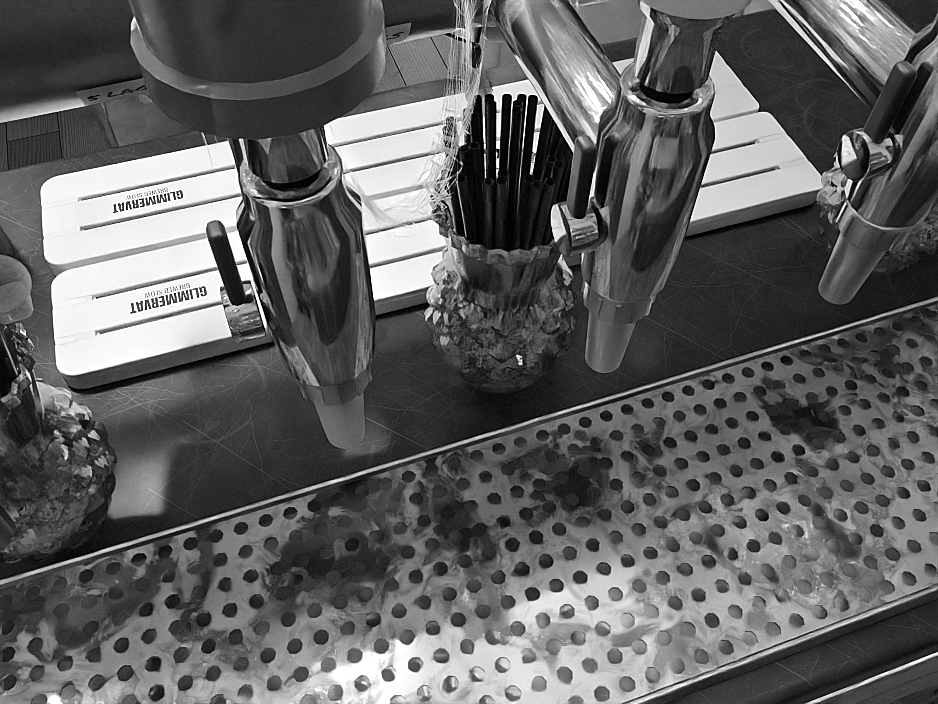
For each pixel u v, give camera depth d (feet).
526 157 1.743
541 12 1.000
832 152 2.578
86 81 1.100
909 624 1.760
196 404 2.055
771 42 2.890
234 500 1.911
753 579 1.723
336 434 1.036
